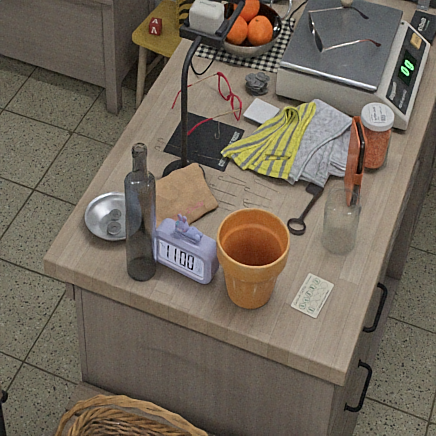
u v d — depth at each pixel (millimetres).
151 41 3581
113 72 3659
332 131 2206
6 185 3502
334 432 2154
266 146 2207
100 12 3533
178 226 1931
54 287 3203
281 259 1847
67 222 2073
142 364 2104
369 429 2894
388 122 2138
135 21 3742
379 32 2381
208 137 2262
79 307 2079
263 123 2263
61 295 3182
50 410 2897
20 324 3100
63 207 3441
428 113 2350
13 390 2937
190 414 2139
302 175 2163
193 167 2115
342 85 2278
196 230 1935
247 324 1913
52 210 3430
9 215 3406
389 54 2361
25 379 2965
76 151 3631
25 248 3309
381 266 2036
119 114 3776
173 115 2311
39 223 3387
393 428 2900
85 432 2051
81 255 2014
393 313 3185
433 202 3526
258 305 1931
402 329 3143
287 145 2172
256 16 2470
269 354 1902
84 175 3550
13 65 3948
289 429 2035
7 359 3010
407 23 2453
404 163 2231
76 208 2101
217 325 1913
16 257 3282
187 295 1955
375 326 2089
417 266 3322
